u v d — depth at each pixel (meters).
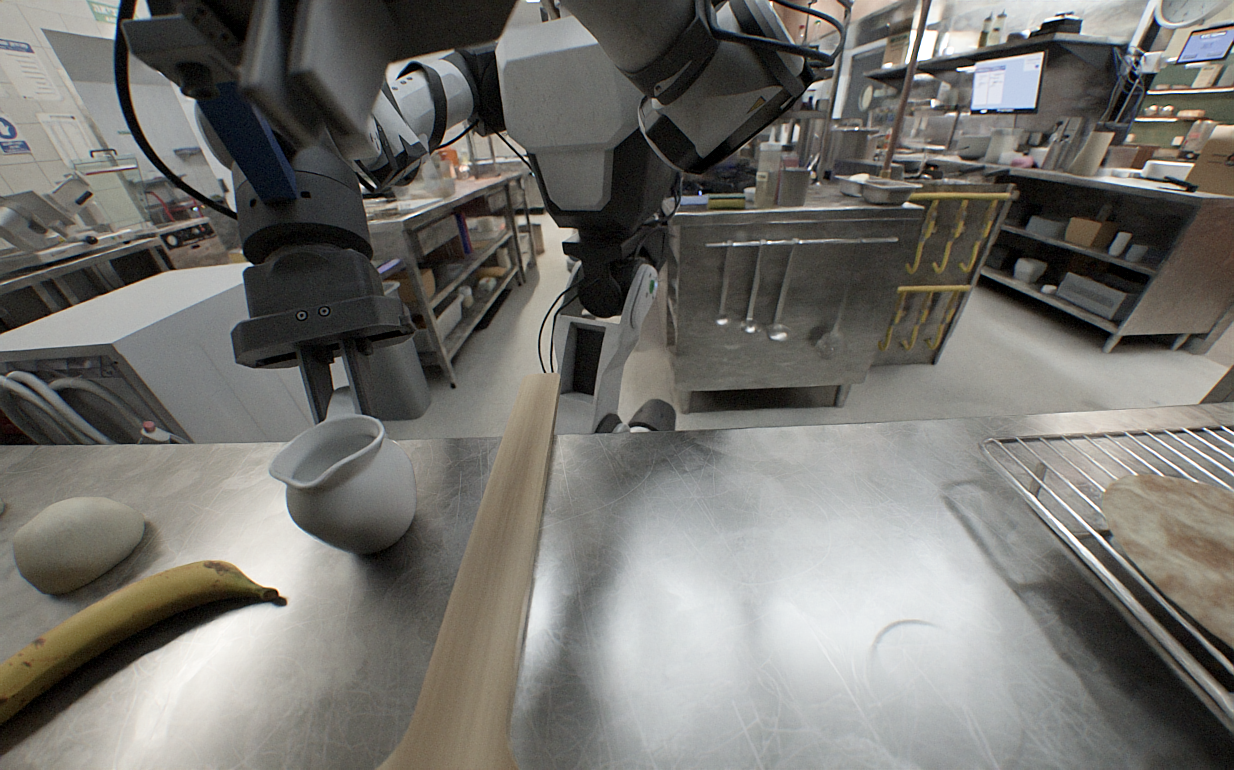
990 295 2.815
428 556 0.263
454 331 2.259
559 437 0.363
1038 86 2.368
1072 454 0.303
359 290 0.267
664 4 0.229
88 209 1.721
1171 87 3.819
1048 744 0.155
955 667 0.187
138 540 0.275
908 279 1.783
